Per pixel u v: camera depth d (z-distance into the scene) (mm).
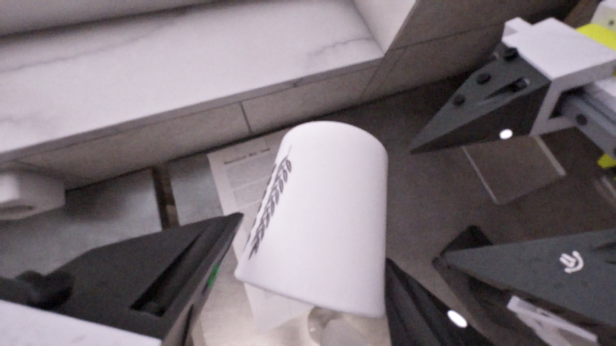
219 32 327
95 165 332
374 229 99
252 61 317
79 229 348
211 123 342
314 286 78
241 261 101
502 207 435
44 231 342
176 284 59
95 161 322
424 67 436
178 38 316
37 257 330
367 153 114
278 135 435
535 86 93
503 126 111
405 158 448
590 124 87
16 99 263
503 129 113
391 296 92
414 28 308
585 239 65
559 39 96
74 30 303
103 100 274
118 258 55
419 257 387
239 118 358
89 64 288
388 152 448
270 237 93
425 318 72
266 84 306
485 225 419
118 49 300
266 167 411
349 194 99
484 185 442
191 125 327
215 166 402
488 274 78
